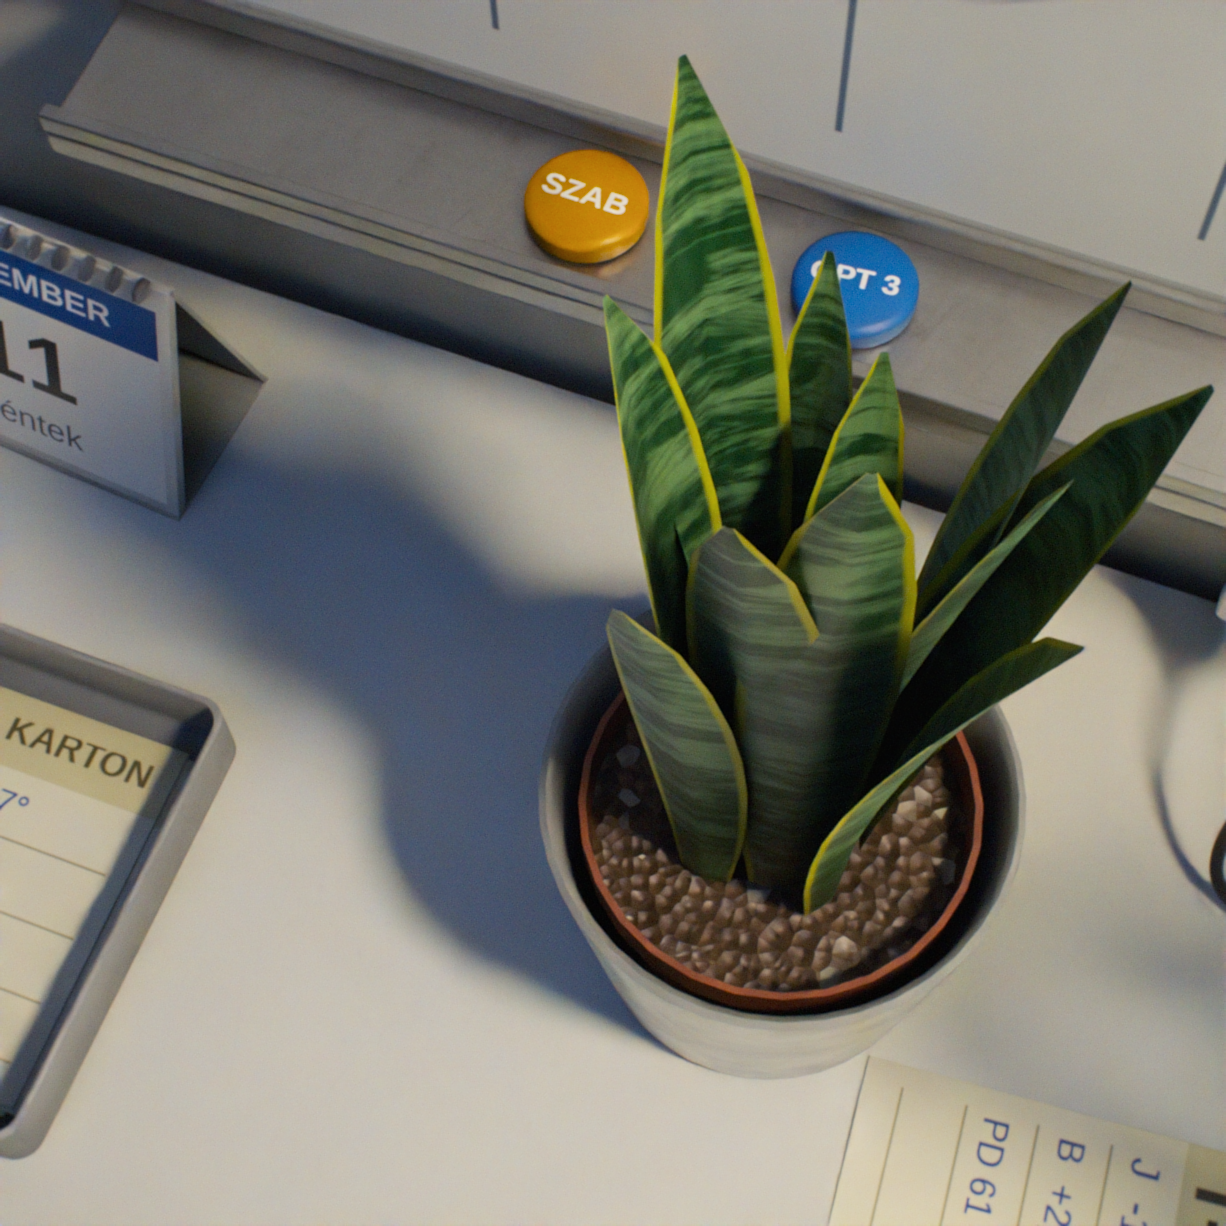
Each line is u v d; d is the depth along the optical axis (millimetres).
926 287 707
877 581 470
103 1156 770
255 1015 791
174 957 801
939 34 632
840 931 697
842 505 429
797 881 694
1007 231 699
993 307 703
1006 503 539
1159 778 825
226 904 809
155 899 796
